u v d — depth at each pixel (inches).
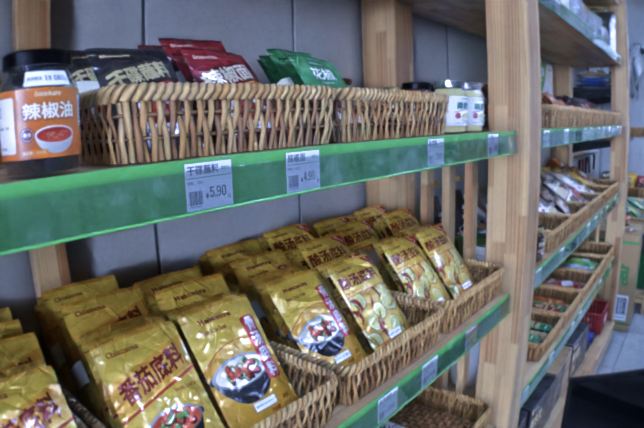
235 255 38.46
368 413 29.65
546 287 85.05
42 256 29.34
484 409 50.47
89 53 20.67
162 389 24.22
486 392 50.72
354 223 47.74
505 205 46.37
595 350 98.35
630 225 121.21
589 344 99.73
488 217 47.74
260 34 43.36
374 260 45.87
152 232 37.36
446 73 70.55
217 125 19.77
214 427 25.04
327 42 50.27
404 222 49.70
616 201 102.19
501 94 44.68
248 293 34.94
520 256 46.15
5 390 19.55
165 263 38.52
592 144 121.73
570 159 115.30
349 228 46.68
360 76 55.04
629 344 109.08
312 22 48.25
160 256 38.21
